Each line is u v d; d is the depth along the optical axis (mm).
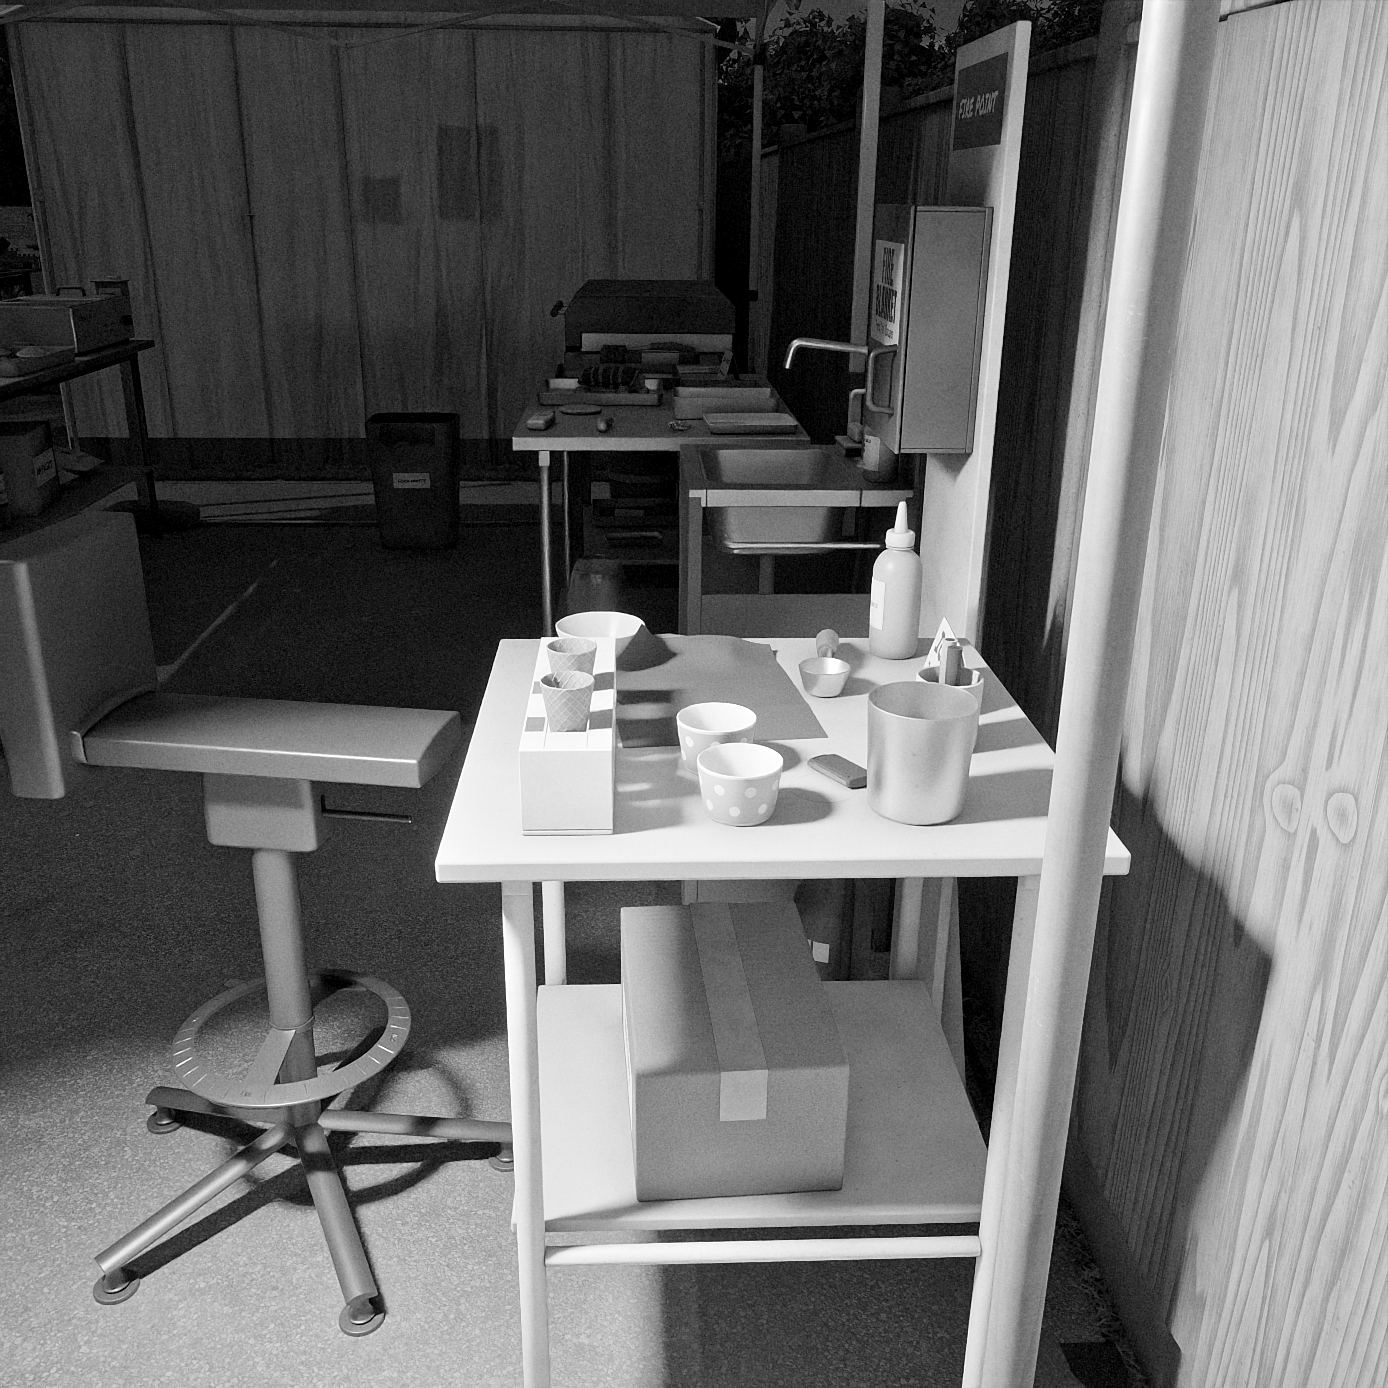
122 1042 2196
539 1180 1308
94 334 4703
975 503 1703
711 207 6376
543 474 2798
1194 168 688
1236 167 1295
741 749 1229
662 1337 1641
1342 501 1107
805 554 2270
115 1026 2238
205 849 2841
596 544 4474
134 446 5364
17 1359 1600
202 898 2645
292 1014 1765
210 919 2569
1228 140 1306
